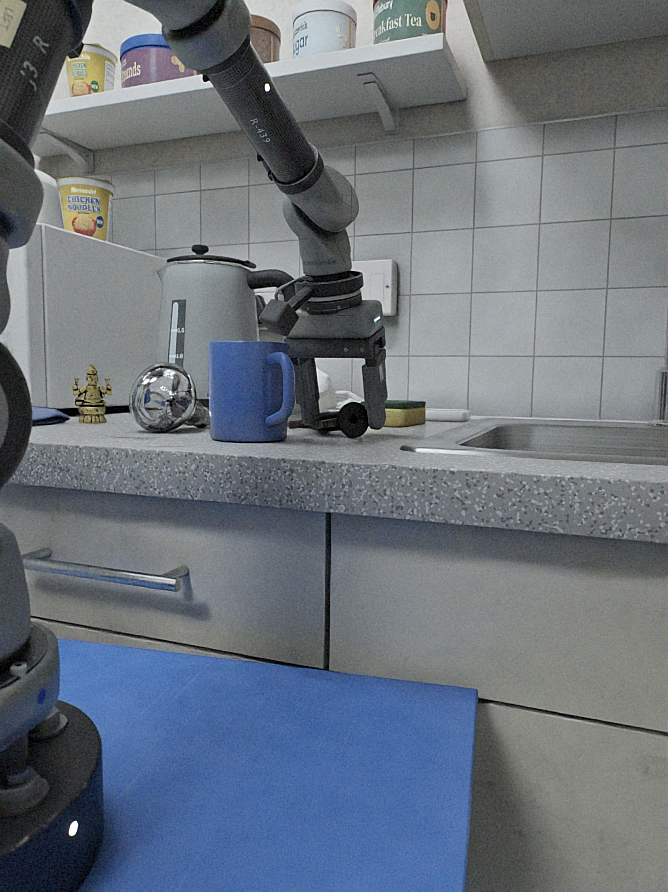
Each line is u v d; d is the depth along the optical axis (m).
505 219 1.017
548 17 0.886
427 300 1.071
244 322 0.879
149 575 0.564
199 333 0.850
